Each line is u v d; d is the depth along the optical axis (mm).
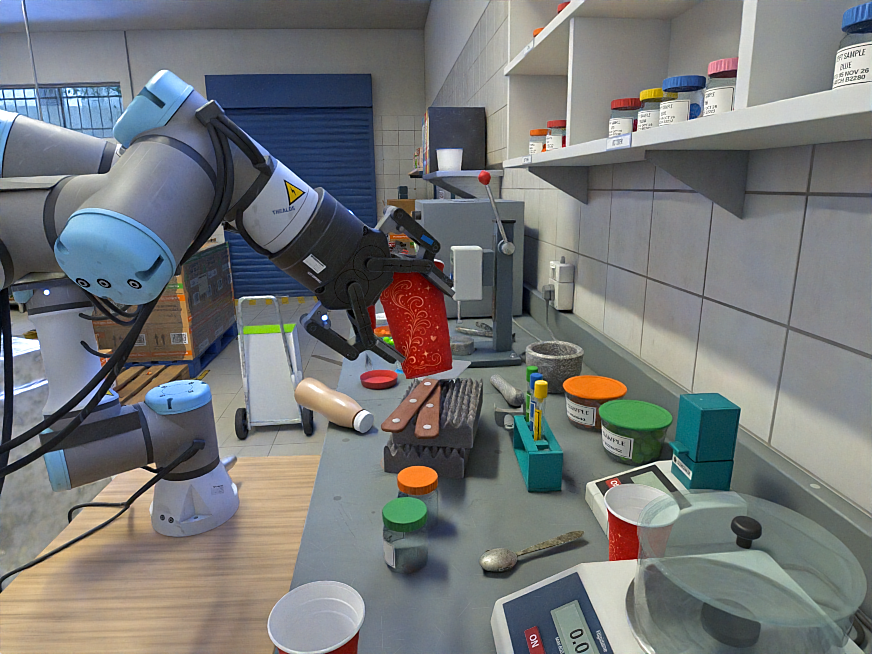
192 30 5985
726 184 758
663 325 1019
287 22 5842
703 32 829
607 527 684
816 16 466
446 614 568
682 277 945
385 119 6435
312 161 6450
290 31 6091
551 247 1701
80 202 304
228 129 354
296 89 6070
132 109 335
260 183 384
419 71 6339
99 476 684
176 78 355
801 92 482
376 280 472
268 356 2839
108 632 586
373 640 535
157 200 311
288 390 2923
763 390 744
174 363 3858
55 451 643
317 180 6498
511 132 1415
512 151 1428
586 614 477
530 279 1970
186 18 5585
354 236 429
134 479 908
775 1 459
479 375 1293
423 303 516
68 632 585
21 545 1307
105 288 313
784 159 685
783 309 700
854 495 595
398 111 6430
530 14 1346
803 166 653
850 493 600
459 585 610
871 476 572
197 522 757
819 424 644
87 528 773
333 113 6344
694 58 858
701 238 882
